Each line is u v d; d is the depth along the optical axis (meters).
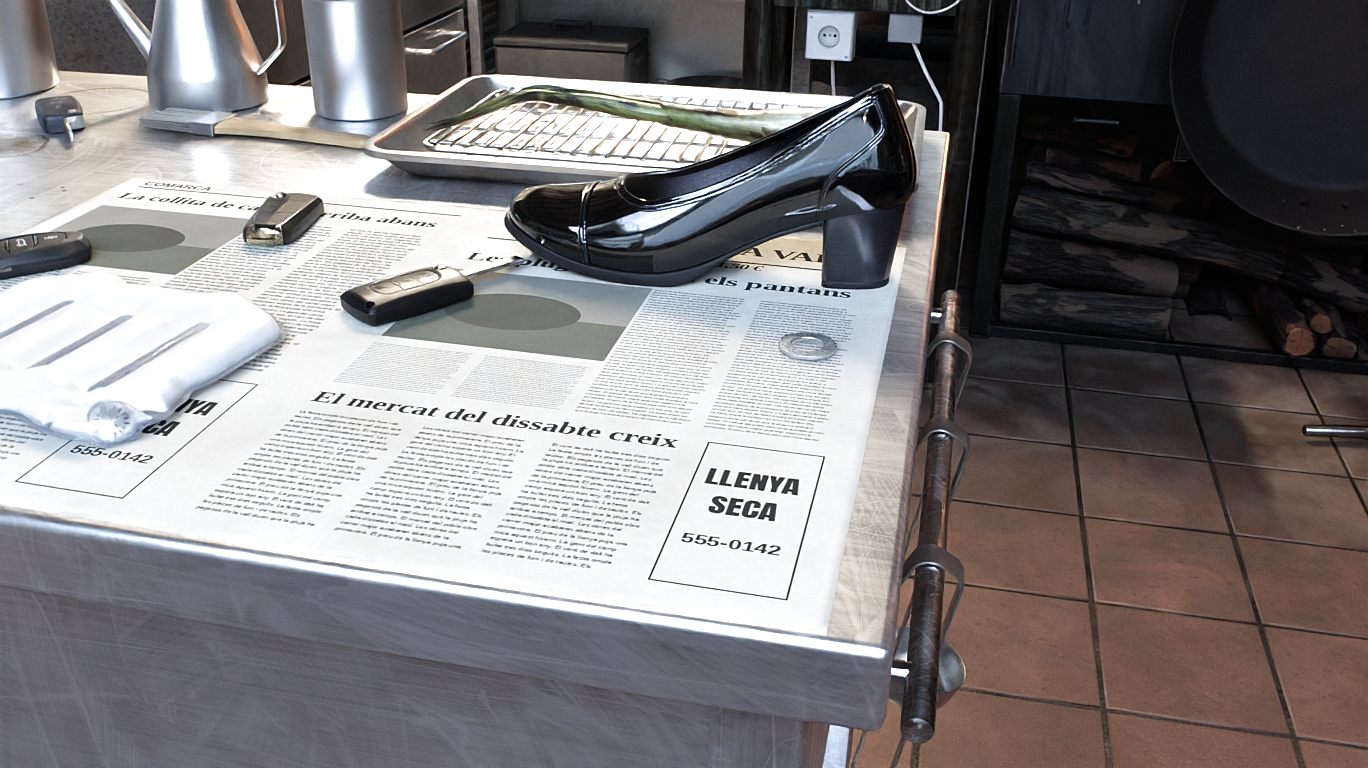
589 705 0.512
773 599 0.454
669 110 0.871
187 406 0.580
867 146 0.678
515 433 0.562
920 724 0.555
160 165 0.920
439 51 3.416
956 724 1.657
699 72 4.014
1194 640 1.821
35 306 0.657
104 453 0.540
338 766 0.563
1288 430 2.406
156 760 0.590
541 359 0.631
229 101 1.052
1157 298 2.732
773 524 0.499
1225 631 1.841
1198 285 3.075
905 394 0.604
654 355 0.638
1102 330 2.746
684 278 0.717
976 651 1.793
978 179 3.756
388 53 1.024
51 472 0.525
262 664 0.543
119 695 0.574
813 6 2.232
